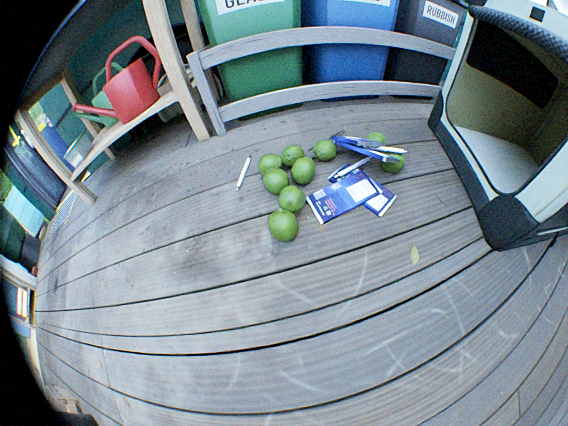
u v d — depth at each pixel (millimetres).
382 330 319
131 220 434
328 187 457
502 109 520
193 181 500
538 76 282
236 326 319
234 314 330
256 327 320
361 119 636
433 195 471
